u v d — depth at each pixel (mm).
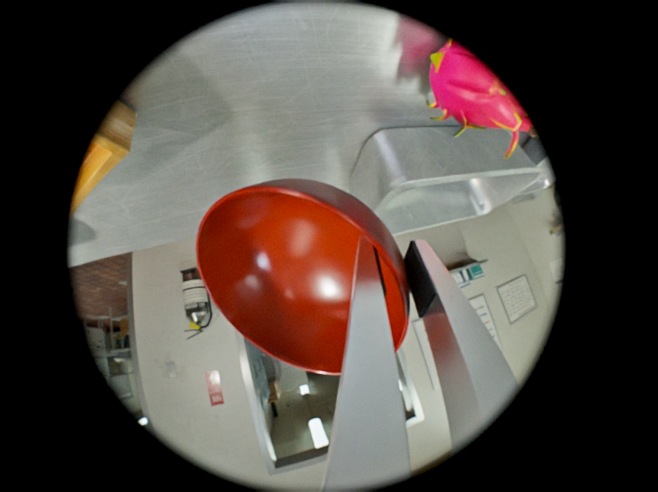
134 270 1711
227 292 145
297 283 164
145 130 182
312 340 151
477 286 2093
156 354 1524
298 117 224
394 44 168
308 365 139
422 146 257
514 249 2334
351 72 189
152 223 322
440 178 220
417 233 2207
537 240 2212
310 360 141
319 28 145
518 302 2094
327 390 4845
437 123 282
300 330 156
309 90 197
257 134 230
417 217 390
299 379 3191
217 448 1356
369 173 283
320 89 199
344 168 332
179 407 1420
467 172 246
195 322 1522
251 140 236
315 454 1468
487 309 2009
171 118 181
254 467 1342
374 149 265
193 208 320
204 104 180
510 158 276
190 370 1526
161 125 184
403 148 251
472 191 421
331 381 5449
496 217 2458
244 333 146
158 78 143
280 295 165
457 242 2241
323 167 316
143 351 1513
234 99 185
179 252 1821
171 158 223
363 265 87
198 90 166
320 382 5626
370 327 66
